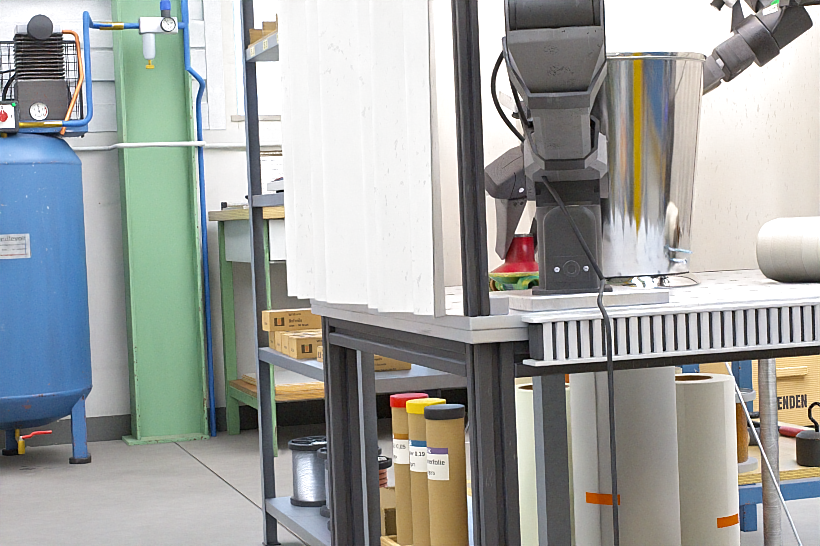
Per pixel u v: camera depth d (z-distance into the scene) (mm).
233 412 6377
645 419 2351
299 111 1937
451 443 2933
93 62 6312
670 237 1849
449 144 2122
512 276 1747
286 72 2005
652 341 1505
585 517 2389
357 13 1676
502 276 1753
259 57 4059
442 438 2932
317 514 3948
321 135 1863
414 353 1676
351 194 1772
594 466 2369
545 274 1551
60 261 5662
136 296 6295
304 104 1935
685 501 2523
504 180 1673
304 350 3813
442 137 2119
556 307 1516
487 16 2131
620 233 1828
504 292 1620
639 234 1830
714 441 2520
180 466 5610
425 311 1539
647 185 1825
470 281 1475
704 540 2521
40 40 5732
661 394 2364
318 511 3988
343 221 1788
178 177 6334
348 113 1765
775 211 2256
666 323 1506
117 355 6367
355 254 1775
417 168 1533
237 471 5445
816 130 2295
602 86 1805
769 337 1543
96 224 6330
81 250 5790
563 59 1331
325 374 2034
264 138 6528
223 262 6351
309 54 1869
